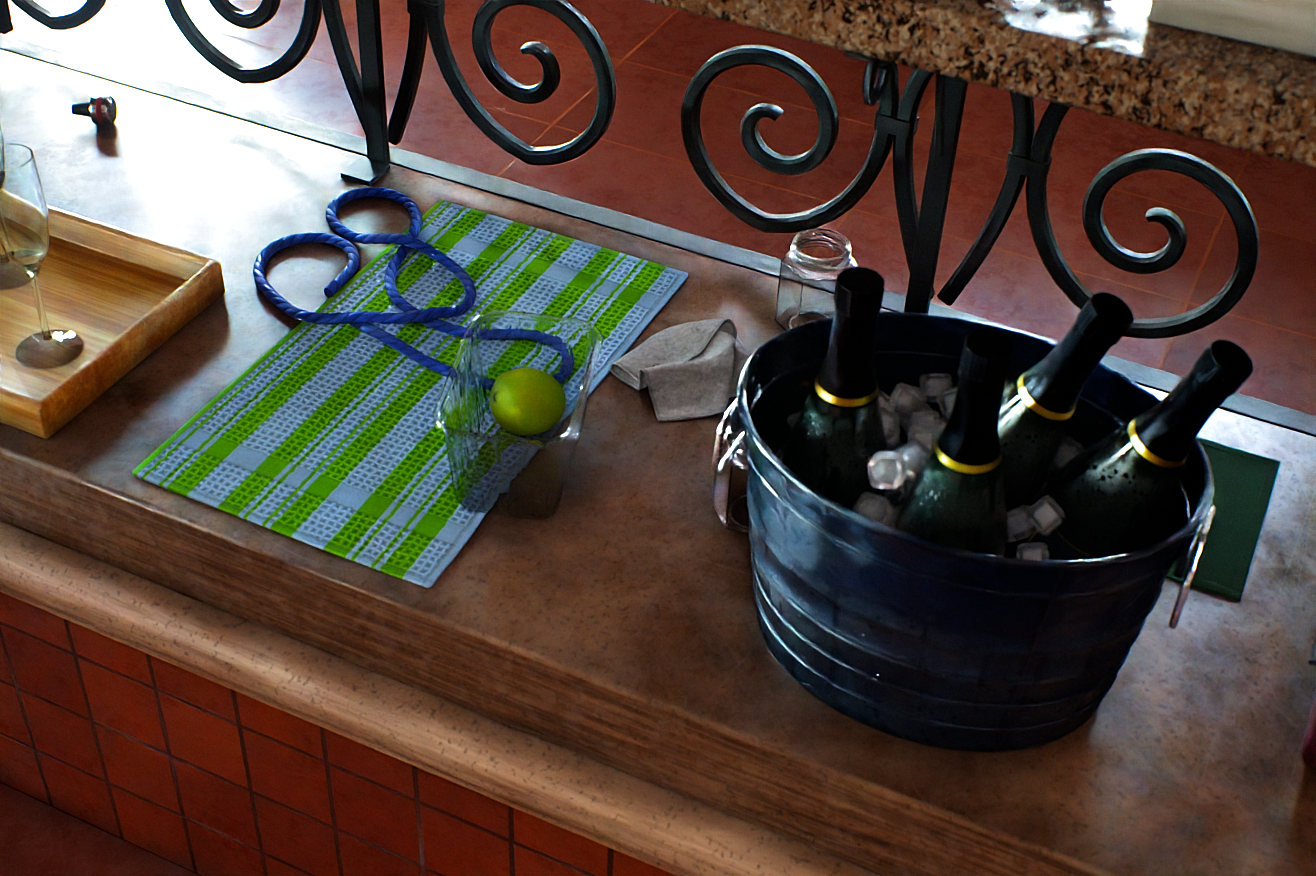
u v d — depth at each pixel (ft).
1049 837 4.273
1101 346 4.080
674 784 4.732
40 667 6.061
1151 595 4.203
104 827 6.570
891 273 9.783
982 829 4.295
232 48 11.554
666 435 5.427
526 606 4.819
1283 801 4.390
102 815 6.518
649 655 4.694
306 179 6.517
